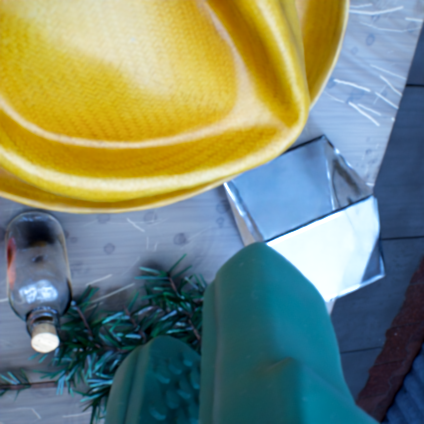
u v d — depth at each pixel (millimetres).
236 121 290
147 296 450
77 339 463
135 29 237
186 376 95
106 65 239
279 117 289
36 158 256
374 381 2275
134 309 476
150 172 273
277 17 242
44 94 246
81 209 386
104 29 231
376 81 415
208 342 77
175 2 243
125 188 269
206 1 251
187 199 429
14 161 250
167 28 244
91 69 239
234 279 83
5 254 410
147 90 253
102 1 228
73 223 412
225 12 253
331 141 435
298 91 271
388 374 2277
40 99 249
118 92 250
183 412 87
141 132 275
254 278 81
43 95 247
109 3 229
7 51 234
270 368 60
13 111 254
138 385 86
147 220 429
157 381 88
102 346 468
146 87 252
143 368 89
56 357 462
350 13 378
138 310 445
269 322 71
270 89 280
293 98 274
